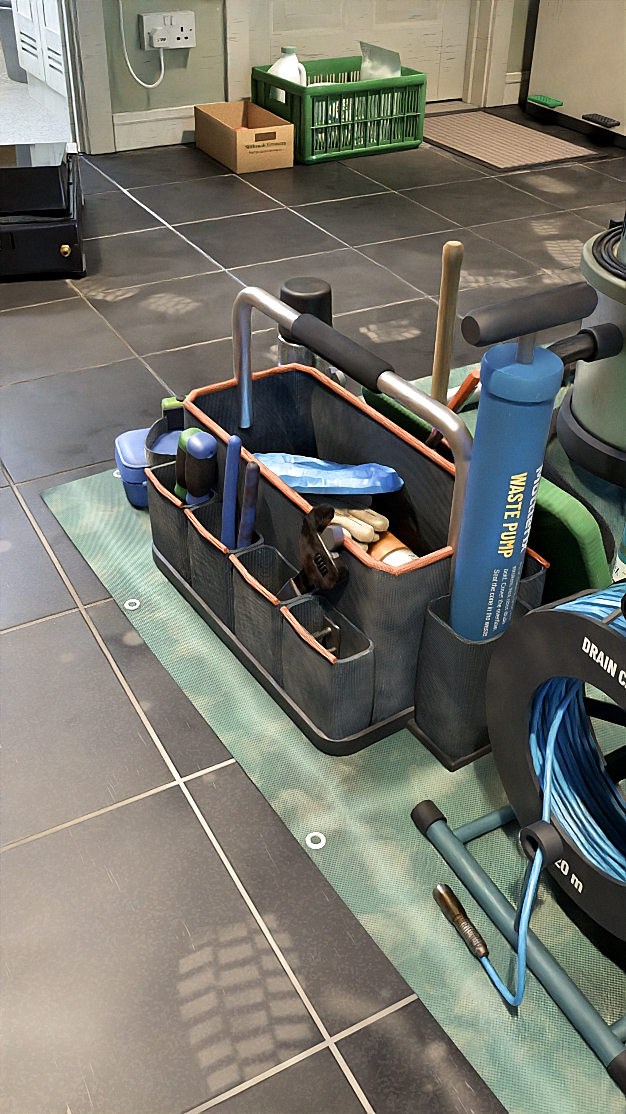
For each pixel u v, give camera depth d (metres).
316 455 1.324
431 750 1.041
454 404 1.031
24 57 3.177
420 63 3.217
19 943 0.863
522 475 0.845
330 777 1.017
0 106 3.204
